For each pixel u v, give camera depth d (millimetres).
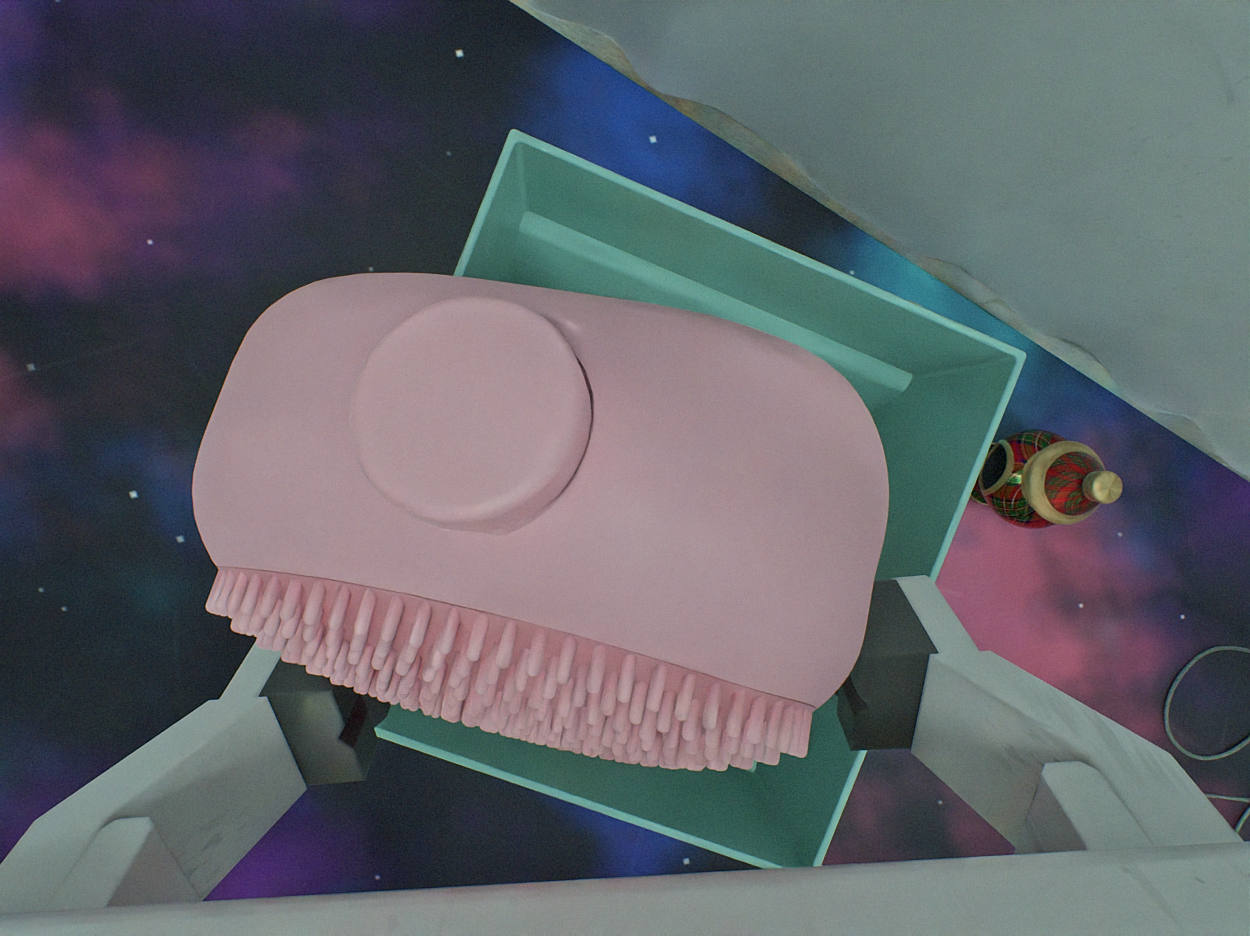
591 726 56
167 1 515
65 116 513
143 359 525
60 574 527
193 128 520
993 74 360
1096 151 367
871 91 431
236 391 57
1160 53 299
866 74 423
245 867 549
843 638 54
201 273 526
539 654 50
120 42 513
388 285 59
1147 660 606
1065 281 507
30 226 514
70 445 524
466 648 53
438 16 531
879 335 306
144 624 534
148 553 532
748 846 276
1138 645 604
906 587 97
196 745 81
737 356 53
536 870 569
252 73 522
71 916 57
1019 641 595
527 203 315
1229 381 497
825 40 419
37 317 517
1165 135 336
